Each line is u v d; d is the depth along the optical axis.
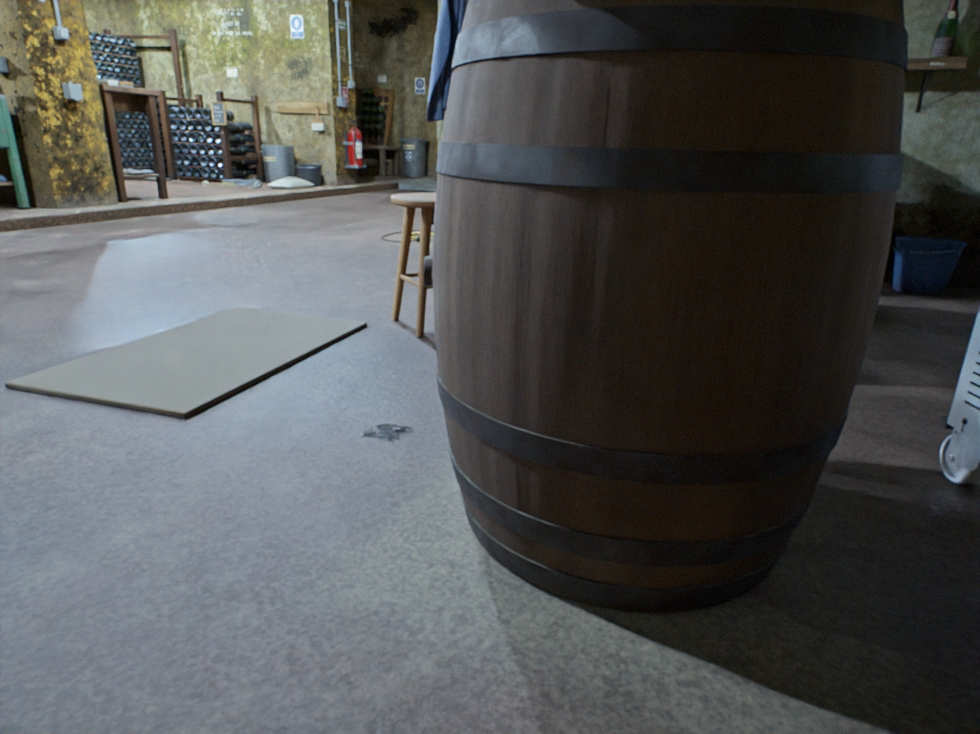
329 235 4.488
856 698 0.829
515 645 0.892
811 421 0.854
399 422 1.576
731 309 0.750
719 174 0.707
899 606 0.999
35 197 4.632
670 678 0.847
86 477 1.288
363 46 10.111
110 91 5.028
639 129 0.713
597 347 0.783
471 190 0.850
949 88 3.165
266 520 1.162
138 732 0.752
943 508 1.278
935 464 1.456
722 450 0.818
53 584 0.988
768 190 0.715
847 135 0.737
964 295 3.194
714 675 0.855
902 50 0.788
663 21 0.690
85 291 2.729
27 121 4.451
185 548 1.079
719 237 0.726
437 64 3.799
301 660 0.857
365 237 4.457
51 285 2.809
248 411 1.612
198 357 1.933
